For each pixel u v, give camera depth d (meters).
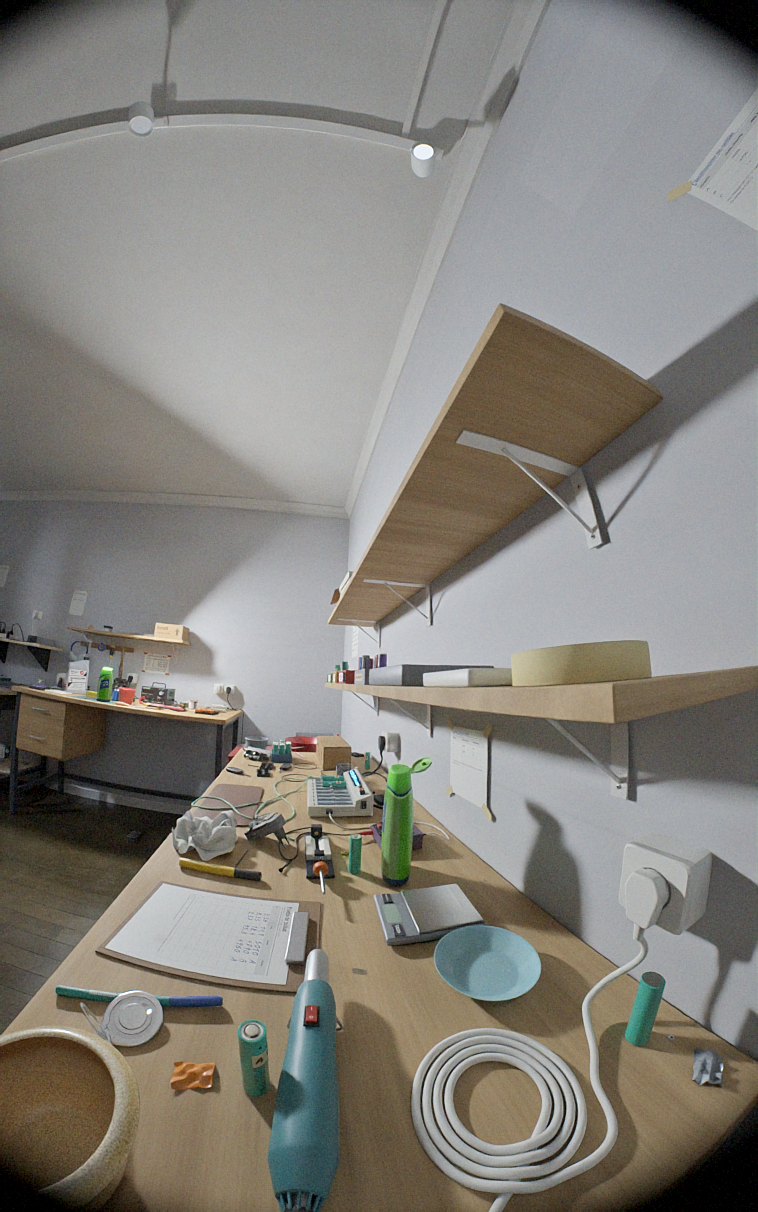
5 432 1.467
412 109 0.373
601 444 0.309
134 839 1.372
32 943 0.495
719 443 0.179
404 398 1.264
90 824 1.398
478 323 0.617
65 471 2.003
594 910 0.230
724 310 0.140
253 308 1.051
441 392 0.856
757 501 0.152
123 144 0.373
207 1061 0.105
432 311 0.930
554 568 0.414
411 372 1.174
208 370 1.349
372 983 0.208
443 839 0.551
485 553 0.608
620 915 0.199
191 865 0.385
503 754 0.477
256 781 0.894
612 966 0.172
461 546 0.627
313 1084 0.084
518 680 0.196
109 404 1.461
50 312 0.851
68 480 2.124
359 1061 0.121
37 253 0.598
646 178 0.148
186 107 0.324
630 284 0.230
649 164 0.135
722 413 0.171
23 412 1.354
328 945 0.264
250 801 0.714
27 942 0.489
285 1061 0.103
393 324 1.135
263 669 2.289
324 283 0.960
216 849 0.458
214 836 0.461
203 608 2.322
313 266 0.890
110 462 1.980
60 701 1.447
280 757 1.160
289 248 0.816
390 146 0.485
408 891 0.357
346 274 0.924
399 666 0.419
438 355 0.879
